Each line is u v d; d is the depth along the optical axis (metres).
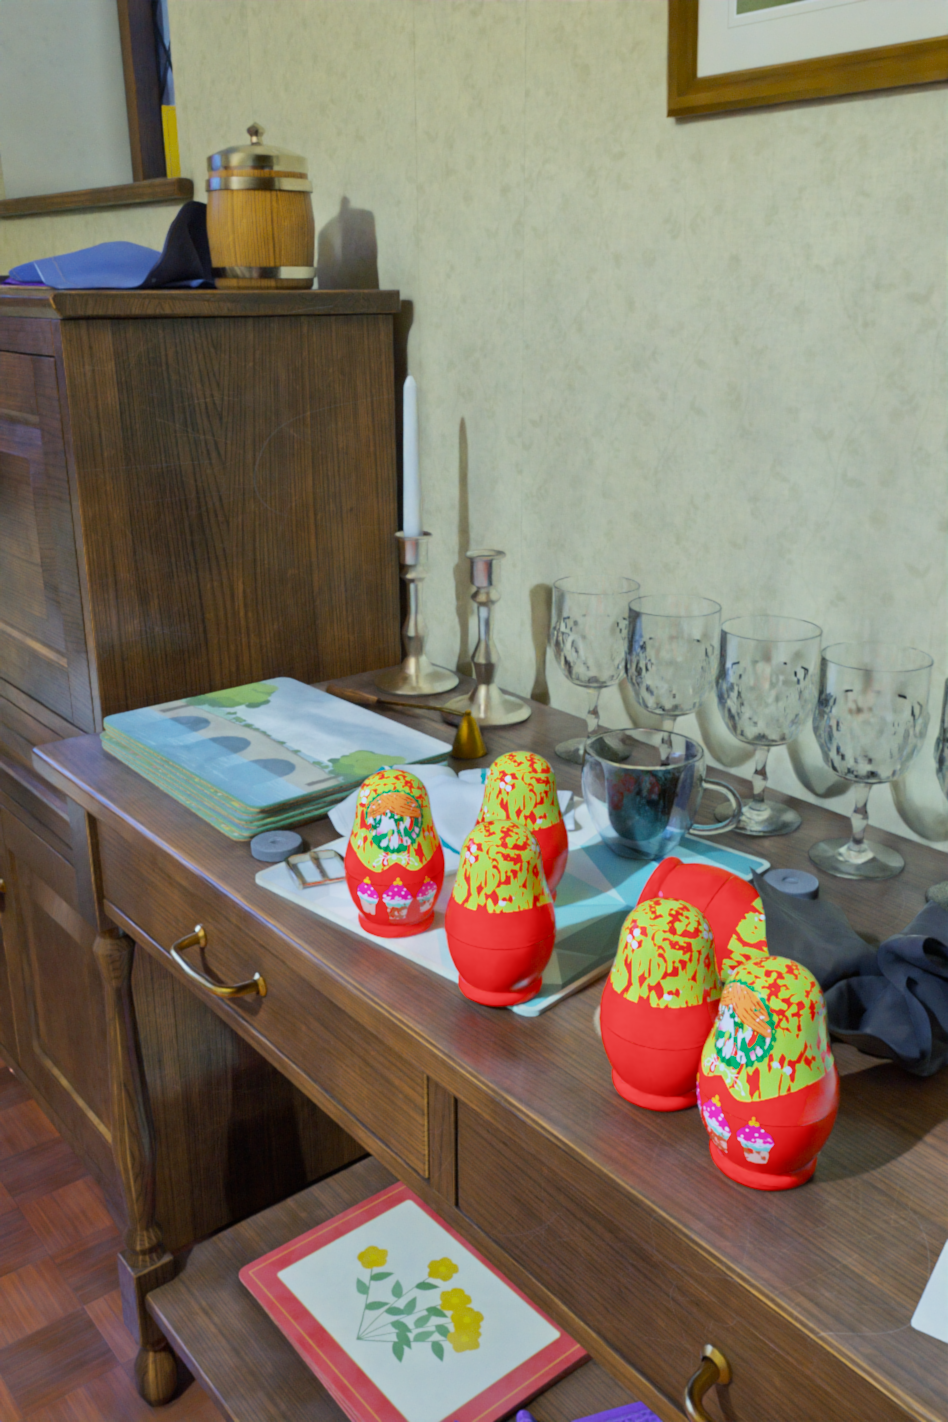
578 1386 1.280
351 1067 0.897
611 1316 0.709
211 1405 1.464
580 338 1.237
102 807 1.106
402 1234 1.460
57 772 1.182
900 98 0.934
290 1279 1.396
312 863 0.961
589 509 1.276
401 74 1.369
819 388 1.036
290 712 1.233
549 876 0.878
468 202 1.326
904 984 0.725
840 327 1.009
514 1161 0.756
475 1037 0.754
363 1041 0.875
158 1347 1.436
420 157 1.372
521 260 1.281
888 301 0.972
